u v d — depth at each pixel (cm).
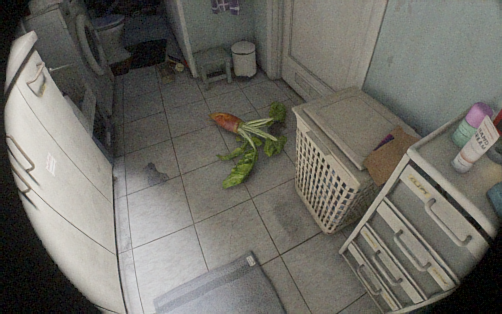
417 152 45.3
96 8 314.9
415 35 72.9
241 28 192.3
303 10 141.0
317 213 99.6
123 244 96.2
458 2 57.0
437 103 72.9
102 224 83.2
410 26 73.5
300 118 81.5
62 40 118.4
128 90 187.1
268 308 78.6
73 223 63.9
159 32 279.9
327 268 90.0
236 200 114.4
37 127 61.6
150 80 197.8
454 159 43.1
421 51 72.7
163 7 330.5
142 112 165.7
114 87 190.9
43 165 59.0
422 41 71.3
